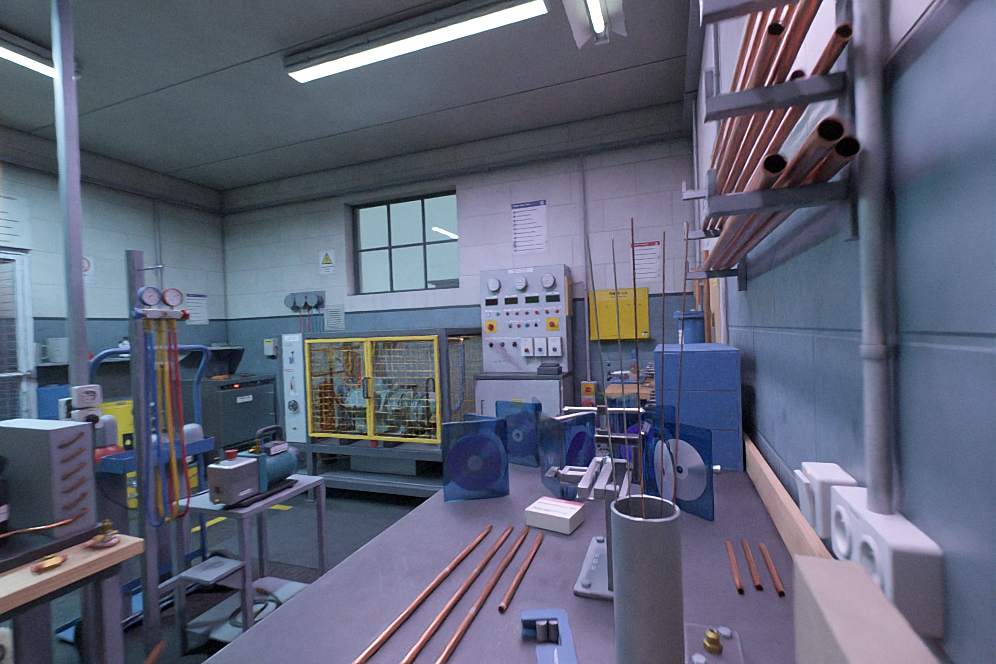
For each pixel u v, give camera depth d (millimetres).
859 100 424
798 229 715
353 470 3648
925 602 360
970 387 316
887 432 419
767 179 458
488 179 3866
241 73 2780
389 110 3308
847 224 468
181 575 1627
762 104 488
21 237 3403
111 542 1283
